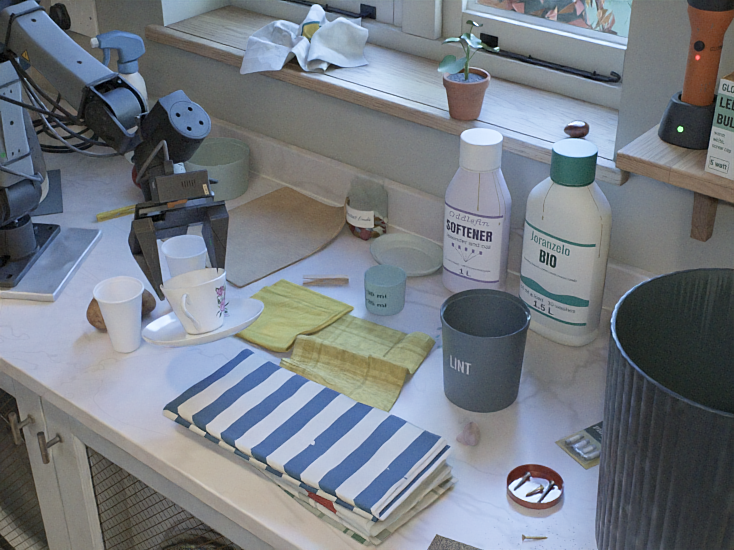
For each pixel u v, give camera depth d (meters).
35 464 1.653
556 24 1.741
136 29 2.112
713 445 0.918
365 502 1.192
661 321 1.116
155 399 1.426
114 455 1.461
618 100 1.672
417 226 1.795
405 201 1.789
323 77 1.808
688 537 0.985
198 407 1.339
